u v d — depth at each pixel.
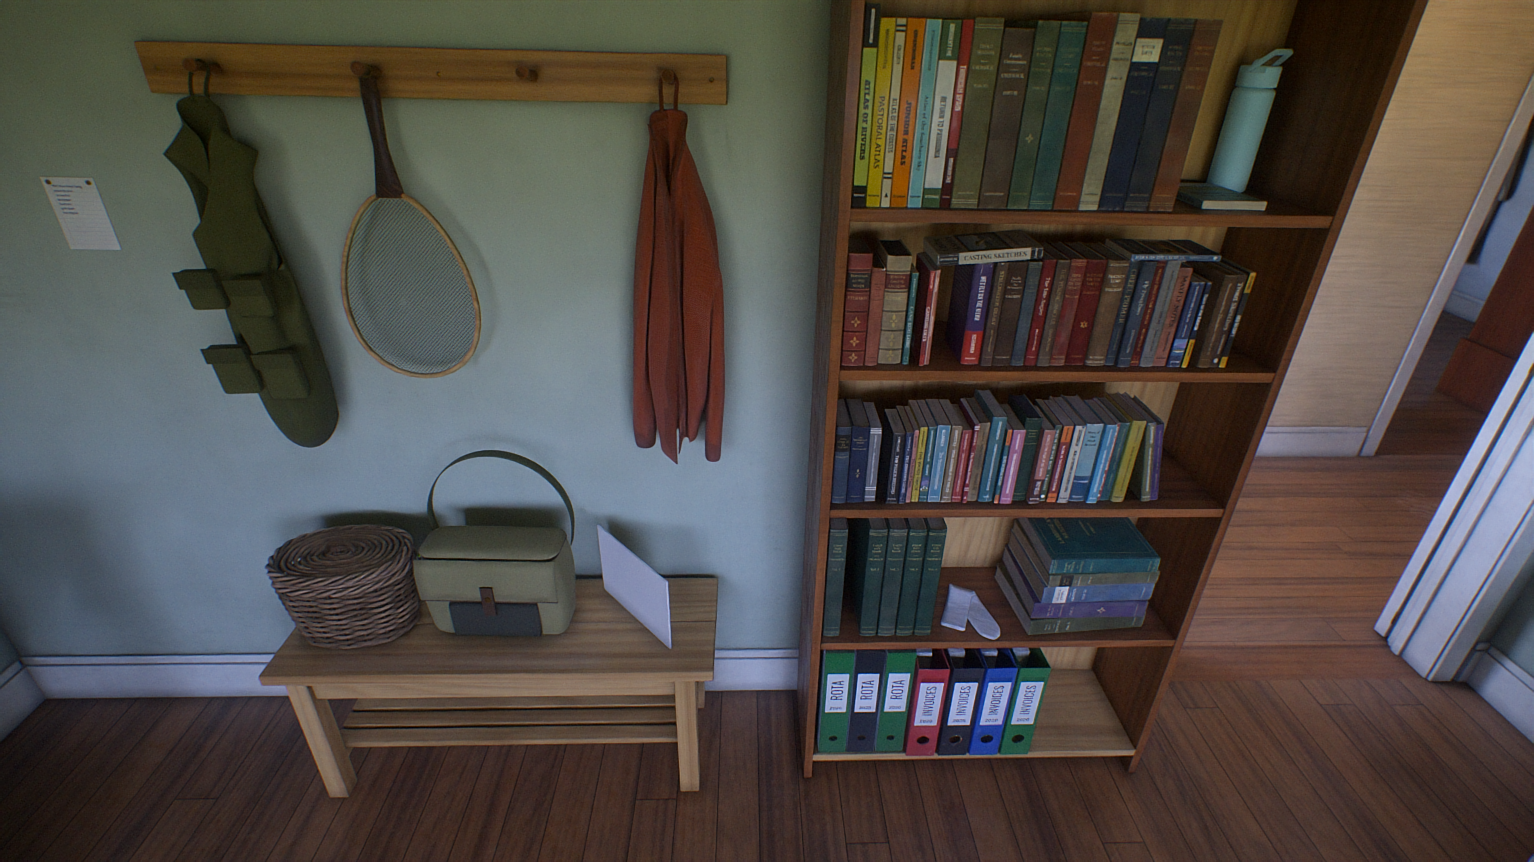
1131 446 1.572
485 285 1.650
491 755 2.036
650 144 1.428
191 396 1.752
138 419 1.775
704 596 1.966
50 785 1.928
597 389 1.780
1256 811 1.938
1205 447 1.691
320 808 1.888
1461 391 4.181
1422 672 2.362
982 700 1.866
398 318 1.599
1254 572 2.809
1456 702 2.274
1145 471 1.603
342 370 1.734
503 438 1.834
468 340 1.710
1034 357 1.467
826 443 1.506
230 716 2.130
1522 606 2.193
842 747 1.954
